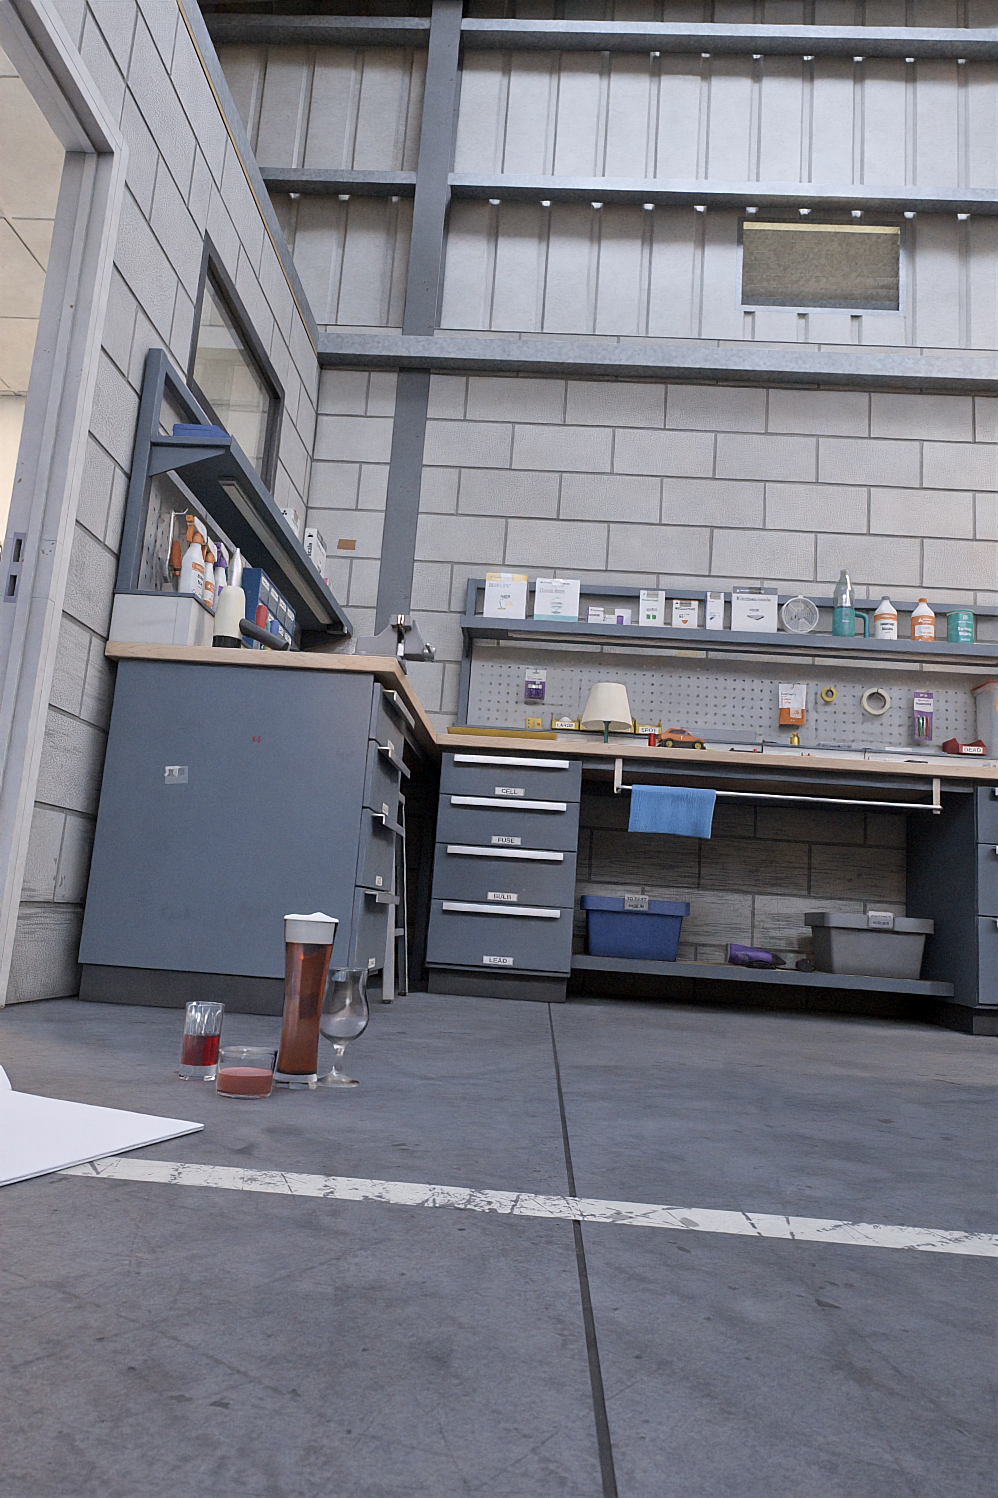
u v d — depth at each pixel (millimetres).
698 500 4487
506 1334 666
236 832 2533
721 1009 3761
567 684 4324
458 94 5102
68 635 2415
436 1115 1380
